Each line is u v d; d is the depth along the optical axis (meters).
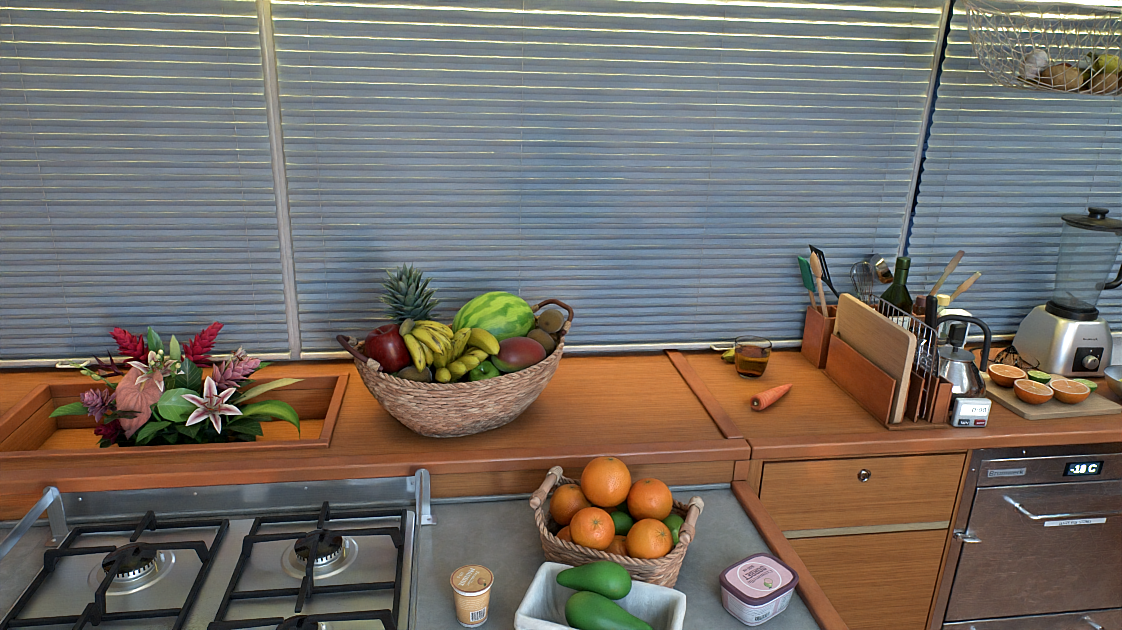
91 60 1.522
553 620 1.116
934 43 1.751
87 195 1.612
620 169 1.749
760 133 1.766
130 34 1.521
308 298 1.750
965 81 1.798
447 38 1.606
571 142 1.710
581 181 1.747
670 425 1.556
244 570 1.210
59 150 1.572
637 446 1.457
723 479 1.490
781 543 1.304
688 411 1.619
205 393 1.453
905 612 1.675
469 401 1.407
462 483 1.411
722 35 1.678
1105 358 1.835
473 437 1.484
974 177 1.885
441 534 1.324
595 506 1.292
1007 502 1.606
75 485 1.300
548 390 1.698
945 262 1.944
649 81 1.696
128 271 1.667
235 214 1.662
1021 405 1.663
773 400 1.648
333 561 1.231
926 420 1.590
